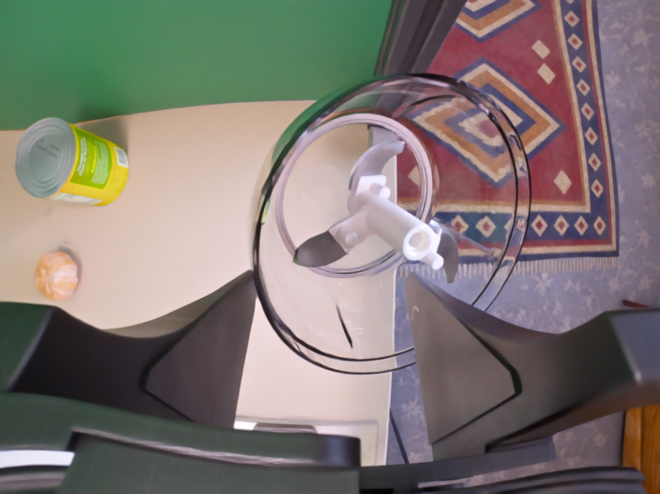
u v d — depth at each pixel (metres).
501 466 0.068
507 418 0.063
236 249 0.356
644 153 1.083
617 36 1.072
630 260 1.091
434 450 0.111
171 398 0.070
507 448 0.071
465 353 0.087
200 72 0.272
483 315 0.094
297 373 0.359
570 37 1.065
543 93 1.068
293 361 0.359
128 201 0.353
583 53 1.067
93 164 0.282
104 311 0.355
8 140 0.348
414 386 1.087
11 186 0.350
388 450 1.091
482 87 1.065
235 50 0.240
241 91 0.323
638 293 1.095
